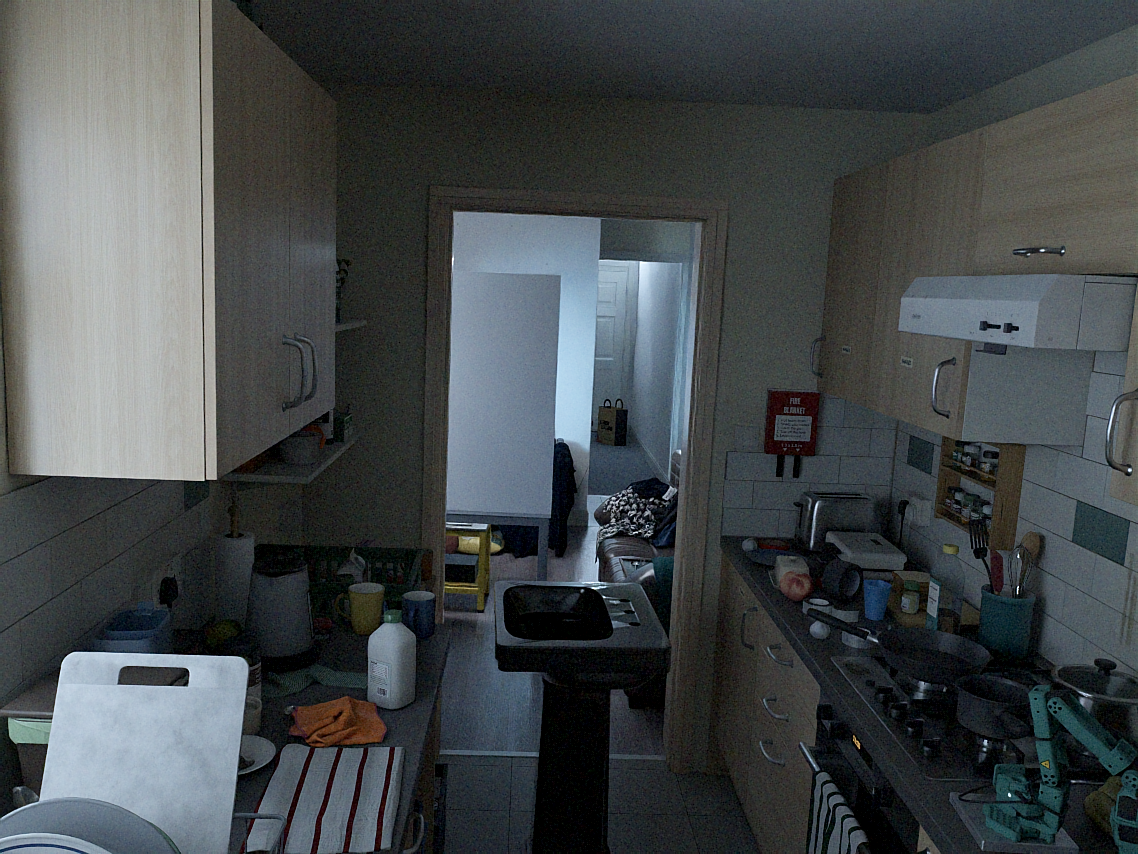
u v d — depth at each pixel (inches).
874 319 109.86
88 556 66.76
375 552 110.02
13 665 57.38
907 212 101.21
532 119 124.89
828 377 125.66
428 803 96.90
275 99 66.45
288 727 71.00
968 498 106.64
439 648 88.36
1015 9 80.46
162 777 47.24
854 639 93.24
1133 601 80.00
